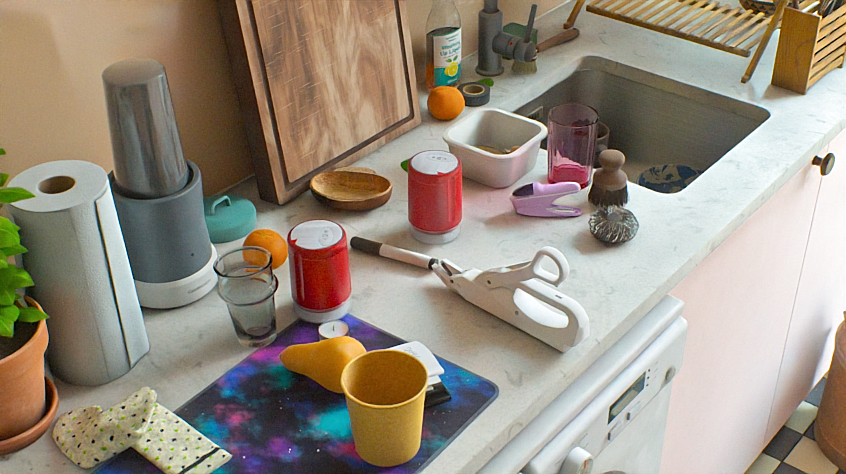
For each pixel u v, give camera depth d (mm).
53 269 1302
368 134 1842
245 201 1708
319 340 1469
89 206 1280
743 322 2005
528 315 1459
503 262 1612
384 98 1851
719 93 2034
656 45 2203
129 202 1435
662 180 2120
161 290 1504
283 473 1276
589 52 2180
